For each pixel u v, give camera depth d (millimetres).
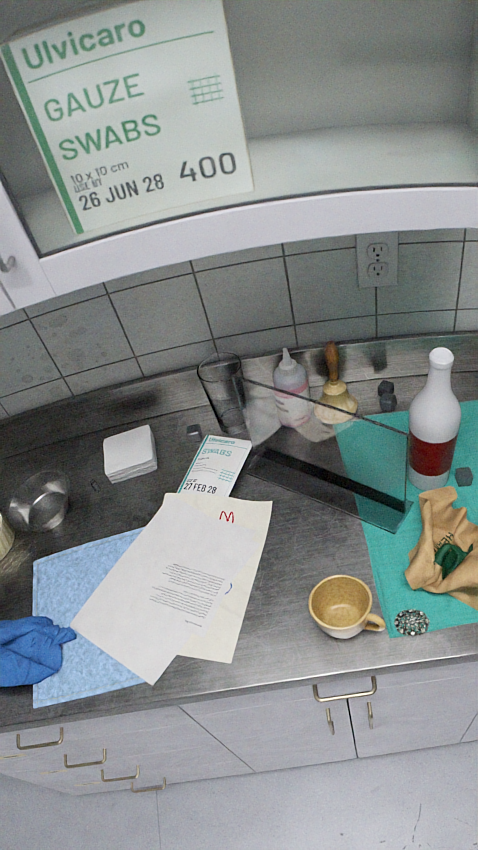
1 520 950
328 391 985
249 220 456
